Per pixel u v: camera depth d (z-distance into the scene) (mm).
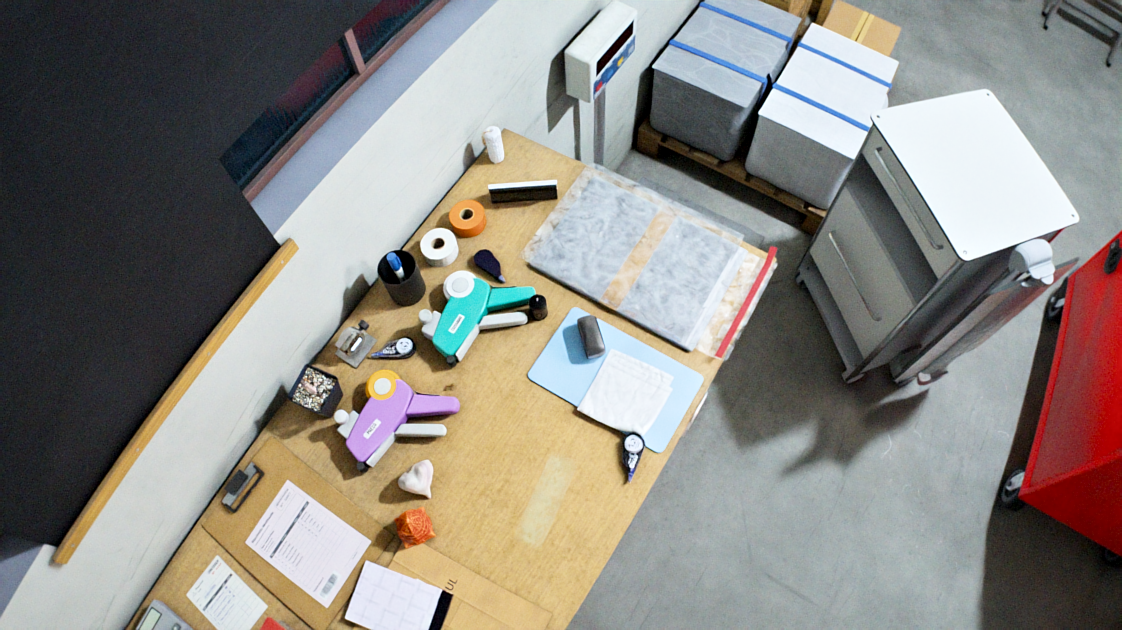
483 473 1194
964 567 1846
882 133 1486
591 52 1567
